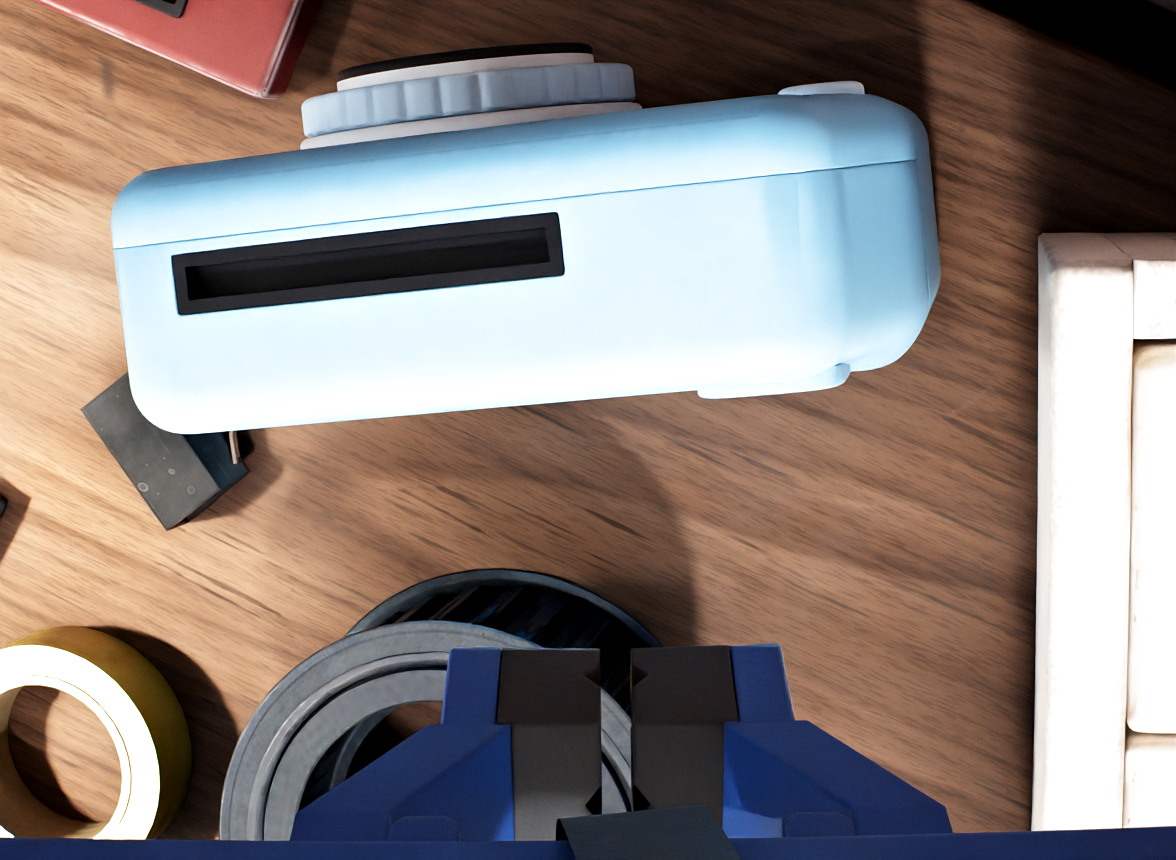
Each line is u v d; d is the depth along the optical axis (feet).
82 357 1.462
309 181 0.980
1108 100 1.295
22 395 1.476
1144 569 1.017
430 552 1.428
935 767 1.375
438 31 1.378
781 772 0.572
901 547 1.360
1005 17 1.304
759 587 1.383
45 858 0.480
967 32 1.307
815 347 0.947
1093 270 0.994
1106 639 1.016
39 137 1.447
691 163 0.939
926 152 1.230
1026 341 1.326
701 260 0.944
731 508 1.380
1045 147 1.307
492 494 1.413
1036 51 1.300
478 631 1.258
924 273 1.073
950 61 1.312
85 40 1.431
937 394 1.342
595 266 0.955
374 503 1.431
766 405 1.366
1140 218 1.300
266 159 0.997
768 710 0.601
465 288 0.969
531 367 0.968
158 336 1.004
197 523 1.461
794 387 0.965
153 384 1.010
